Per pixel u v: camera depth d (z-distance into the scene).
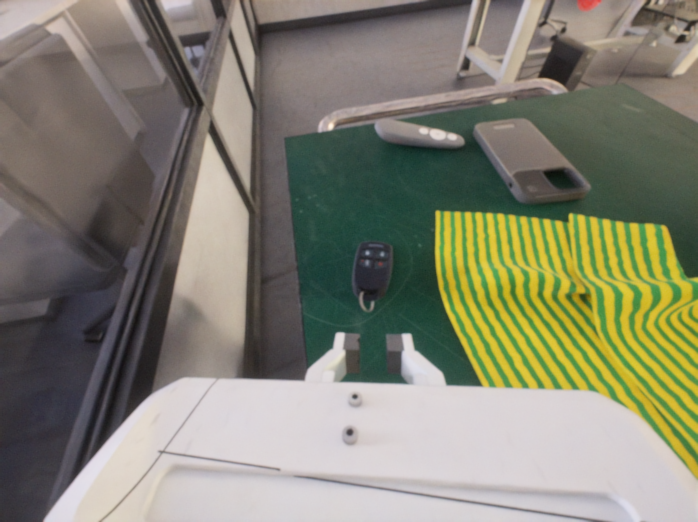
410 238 0.298
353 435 0.094
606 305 0.220
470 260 0.275
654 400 0.194
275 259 1.310
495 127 0.391
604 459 0.086
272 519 0.078
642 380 0.202
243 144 1.551
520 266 0.258
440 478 0.084
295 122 2.058
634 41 2.067
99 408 0.398
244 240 1.224
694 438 0.180
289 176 0.377
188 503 0.083
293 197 0.351
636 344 0.217
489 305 0.245
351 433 0.095
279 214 1.489
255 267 1.204
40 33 0.602
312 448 0.094
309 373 0.135
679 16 1.900
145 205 0.833
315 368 0.138
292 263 1.289
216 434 0.100
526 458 0.087
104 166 0.709
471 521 0.076
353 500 0.082
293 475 0.089
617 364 0.210
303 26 3.402
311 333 0.243
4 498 0.840
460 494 0.082
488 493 0.081
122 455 0.092
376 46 2.866
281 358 1.033
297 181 0.369
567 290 0.232
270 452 0.093
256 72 2.469
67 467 0.358
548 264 0.266
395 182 0.354
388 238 0.300
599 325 0.220
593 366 0.211
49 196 0.550
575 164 0.351
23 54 0.537
